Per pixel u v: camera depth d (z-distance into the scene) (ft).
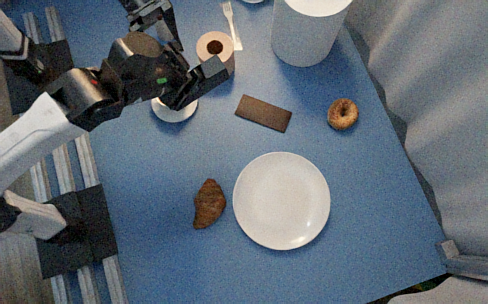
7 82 3.275
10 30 2.572
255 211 3.096
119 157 3.227
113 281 2.876
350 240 3.062
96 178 3.134
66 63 3.332
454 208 2.905
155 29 3.572
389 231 3.086
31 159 1.622
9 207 1.787
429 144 2.895
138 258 3.003
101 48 3.510
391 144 3.289
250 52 3.517
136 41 1.636
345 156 3.255
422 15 2.535
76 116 1.550
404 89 3.027
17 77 3.289
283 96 3.400
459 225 2.862
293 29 2.923
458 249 2.985
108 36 3.545
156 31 3.566
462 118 2.433
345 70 3.478
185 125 3.313
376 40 3.352
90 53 3.494
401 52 2.938
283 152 3.176
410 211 3.133
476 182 2.590
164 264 2.993
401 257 3.031
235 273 2.982
